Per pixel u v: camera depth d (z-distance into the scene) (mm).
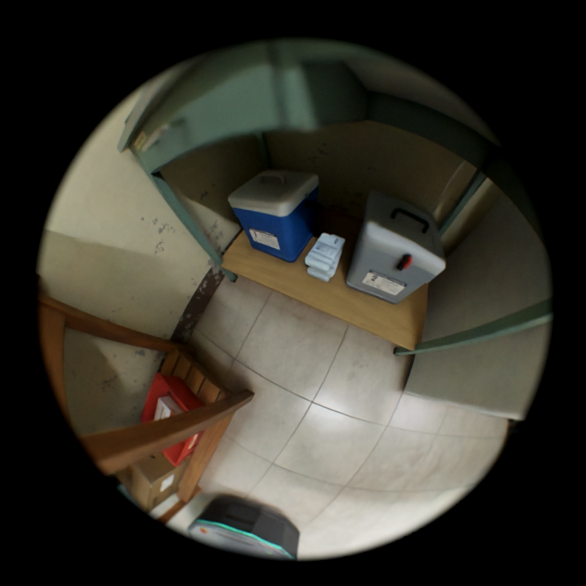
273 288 581
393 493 247
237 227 757
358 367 591
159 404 364
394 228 294
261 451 465
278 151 548
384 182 479
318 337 662
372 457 395
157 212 328
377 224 297
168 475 189
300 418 529
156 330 487
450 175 254
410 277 341
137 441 76
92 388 163
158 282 445
